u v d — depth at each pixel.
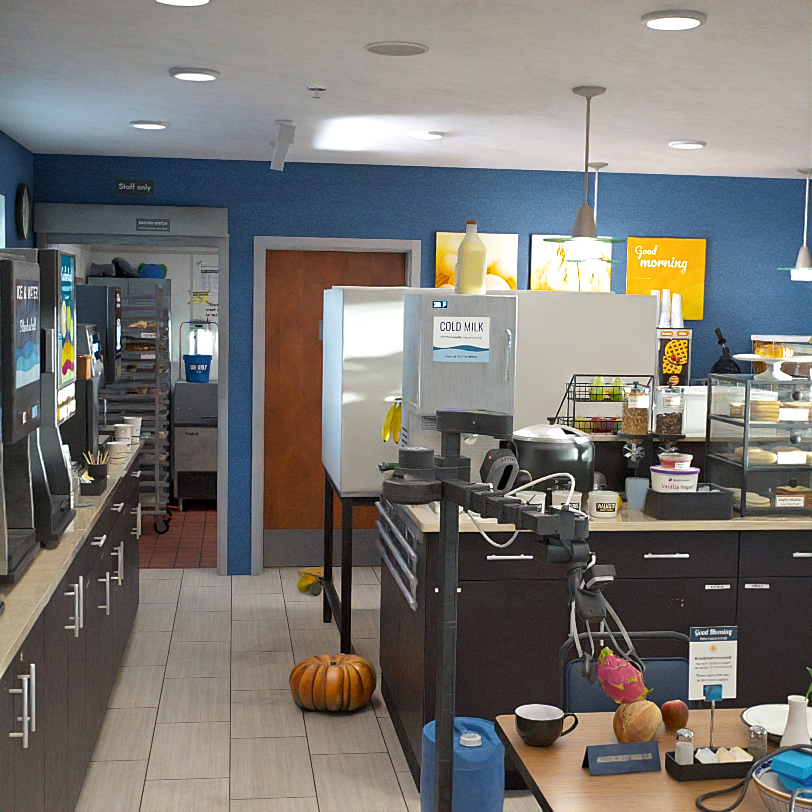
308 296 7.656
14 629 2.701
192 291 10.295
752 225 7.834
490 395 4.267
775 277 7.884
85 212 7.119
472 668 4.178
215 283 10.314
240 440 7.524
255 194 7.408
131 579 5.930
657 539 4.225
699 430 5.003
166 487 9.962
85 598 4.074
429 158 7.110
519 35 3.789
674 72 4.344
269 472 7.719
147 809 4.111
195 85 4.797
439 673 3.041
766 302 7.891
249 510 7.569
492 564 4.156
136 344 8.898
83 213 7.114
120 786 4.299
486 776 3.818
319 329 7.674
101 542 4.230
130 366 8.864
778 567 4.293
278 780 4.379
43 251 3.470
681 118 5.410
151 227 7.171
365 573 7.714
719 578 4.268
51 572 3.260
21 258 3.290
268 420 7.690
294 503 7.757
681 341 7.449
